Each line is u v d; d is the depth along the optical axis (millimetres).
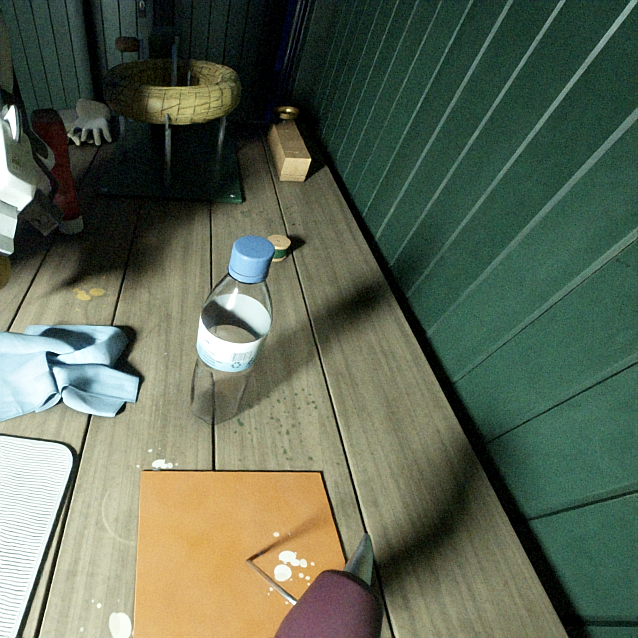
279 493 330
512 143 390
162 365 429
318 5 936
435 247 500
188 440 366
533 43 375
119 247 588
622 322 283
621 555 273
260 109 1923
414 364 435
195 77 712
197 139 875
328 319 484
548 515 329
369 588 159
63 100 1959
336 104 883
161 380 415
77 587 283
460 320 446
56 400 384
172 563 292
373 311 496
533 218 360
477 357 417
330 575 167
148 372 422
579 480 305
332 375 423
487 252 413
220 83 604
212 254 580
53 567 295
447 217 480
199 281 533
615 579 276
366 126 722
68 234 611
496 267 400
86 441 365
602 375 295
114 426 376
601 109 307
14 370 418
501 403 383
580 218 317
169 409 390
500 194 400
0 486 330
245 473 342
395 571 293
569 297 323
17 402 391
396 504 328
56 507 319
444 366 467
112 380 400
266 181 751
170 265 558
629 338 278
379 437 371
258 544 302
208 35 1702
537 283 352
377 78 691
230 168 770
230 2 1605
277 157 783
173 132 881
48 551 299
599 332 298
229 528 310
